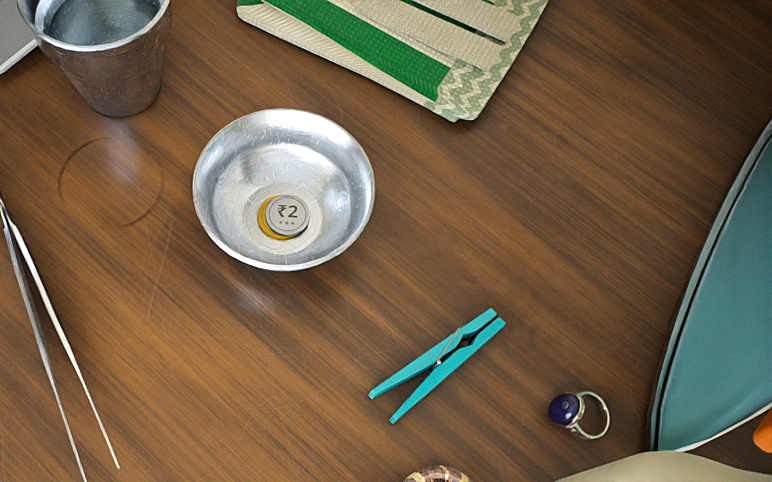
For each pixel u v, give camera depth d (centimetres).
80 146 37.0
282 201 35.3
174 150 36.9
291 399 32.8
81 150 36.9
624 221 35.7
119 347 33.6
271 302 34.3
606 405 32.8
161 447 32.1
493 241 35.4
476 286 34.6
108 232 35.5
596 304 34.3
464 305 34.3
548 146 37.1
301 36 38.4
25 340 33.7
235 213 35.2
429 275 34.8
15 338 33.7
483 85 37.0
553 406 31.9
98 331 33.8
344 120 37.6
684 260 35.1
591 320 34.1
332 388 33.0
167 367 33.3
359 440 32.2
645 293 34.5
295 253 34.7
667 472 22.2
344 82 38.3
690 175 36.6
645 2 40.1
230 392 32.9
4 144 37.0
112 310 34.2
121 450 32.0
